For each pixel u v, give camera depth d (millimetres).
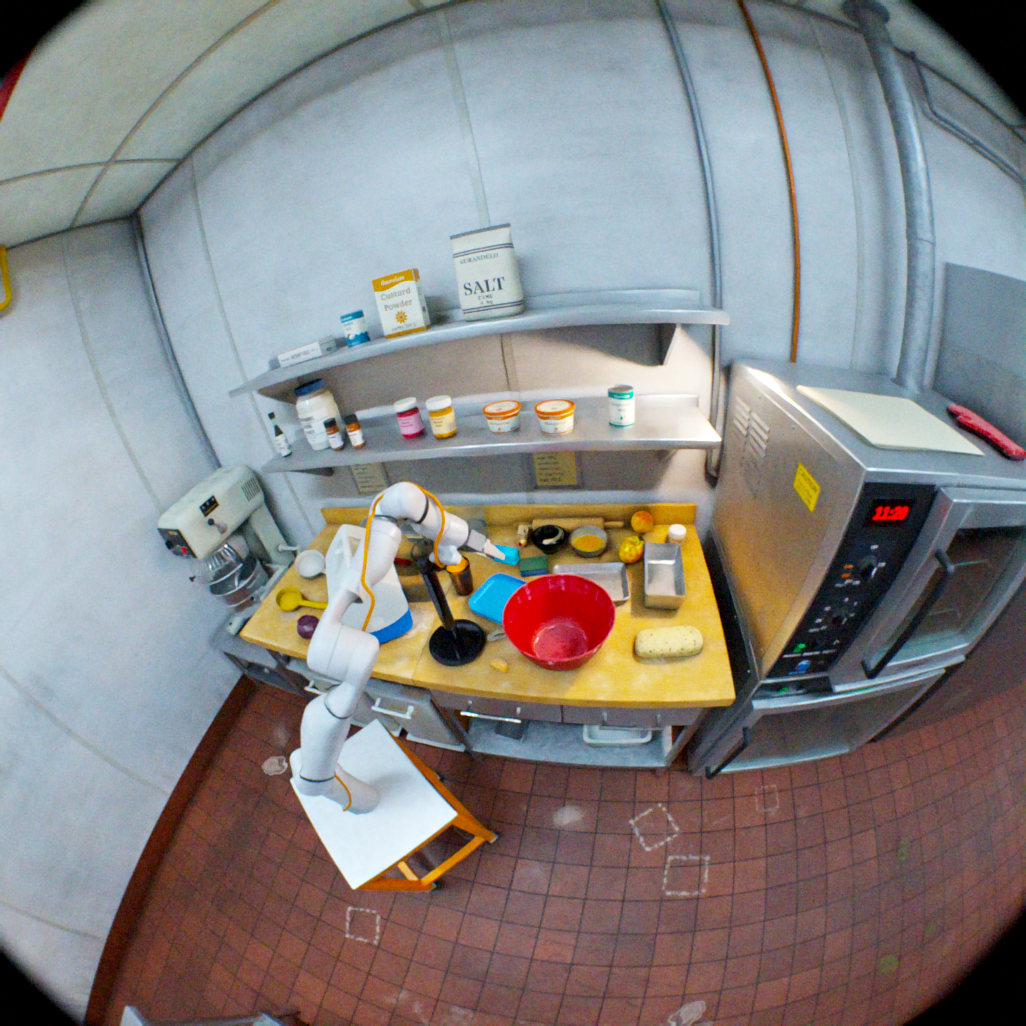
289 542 2005
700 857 918
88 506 1020
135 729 1083
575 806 1251
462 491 1501
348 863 648
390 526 663
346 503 1693
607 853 1045
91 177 393
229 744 1600
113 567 1146
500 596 1178
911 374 607
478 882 1015
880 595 491
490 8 370
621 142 646
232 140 692
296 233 960
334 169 803
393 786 849
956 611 488
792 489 631
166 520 1246
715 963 494
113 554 1151
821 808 863
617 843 1072
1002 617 368
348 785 708
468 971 666
